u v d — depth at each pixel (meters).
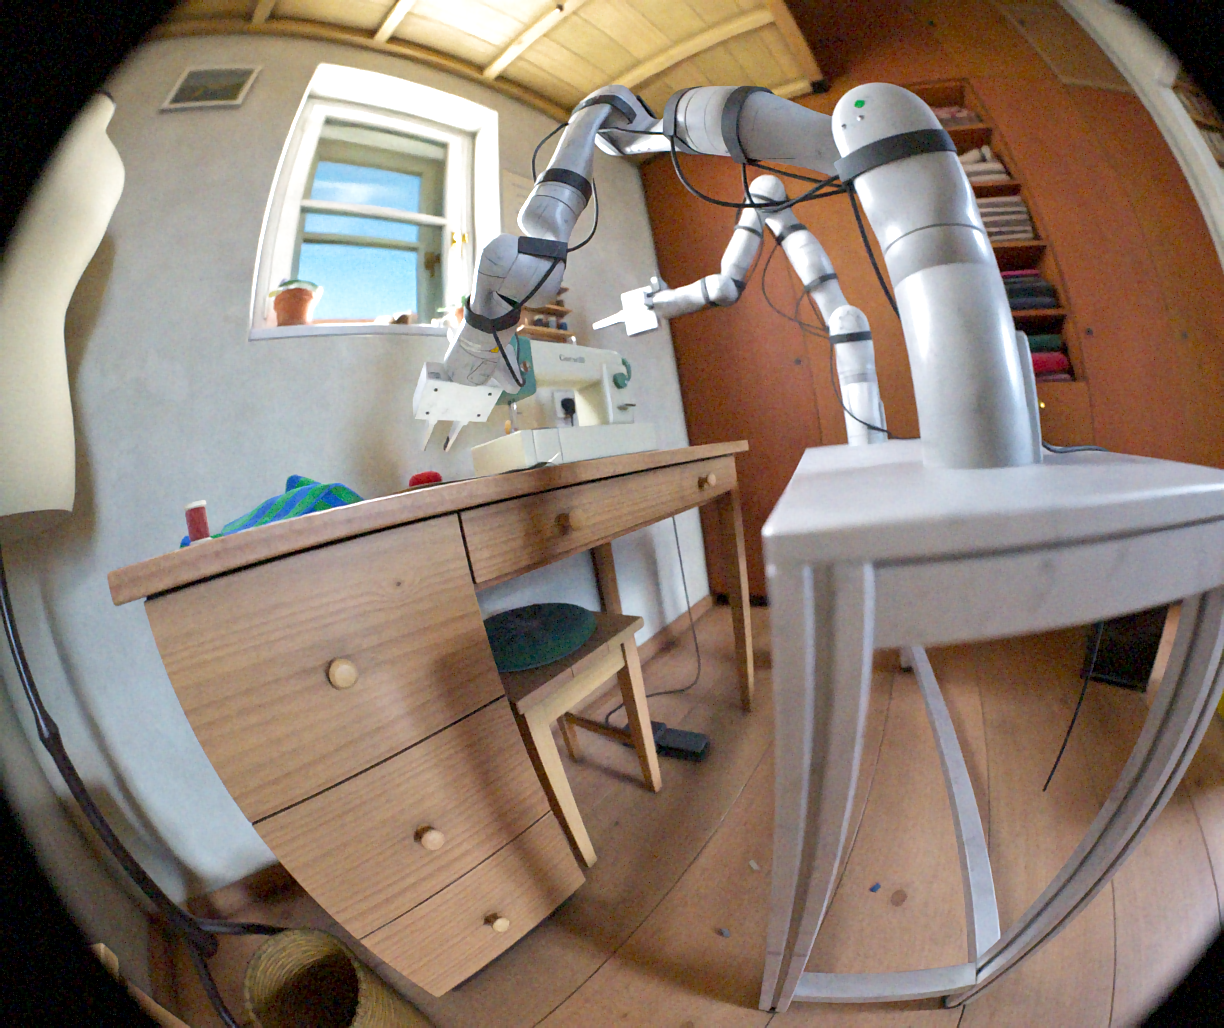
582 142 0.350
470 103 0.788
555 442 0.709
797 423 1.484
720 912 0.461
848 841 0.544
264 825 0.175
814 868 0.169
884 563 0.135
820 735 0.161
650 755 0.784
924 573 0.127
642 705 0.767
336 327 0.645
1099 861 0.082
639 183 1.567
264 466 0.537
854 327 0.767
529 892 0.401
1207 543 0.055
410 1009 0.189
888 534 0.129
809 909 0.178
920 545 0.124
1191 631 0.071
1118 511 0.084
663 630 1.576
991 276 0.172
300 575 0.259
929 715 0.687
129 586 0.113
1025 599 0.110
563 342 1.192
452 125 0.869
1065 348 0.854
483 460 0.735
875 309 1.192
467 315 0.412
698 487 0.807
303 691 0.246
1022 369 0.185
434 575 0.370
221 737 0.170
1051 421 0.892
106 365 0.199
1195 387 0.407
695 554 1.808
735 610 1.009
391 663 0.322
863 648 0.140
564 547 0.520
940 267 0.187
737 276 0.886
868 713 0.907
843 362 0.805
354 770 0.269
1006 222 0.793
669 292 0.925
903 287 0.222
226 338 0.432
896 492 0.175
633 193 1.524
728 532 0.971
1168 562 0.071
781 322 1.416
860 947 0.318
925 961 0.241
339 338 0.648
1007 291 0.888
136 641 0.276
